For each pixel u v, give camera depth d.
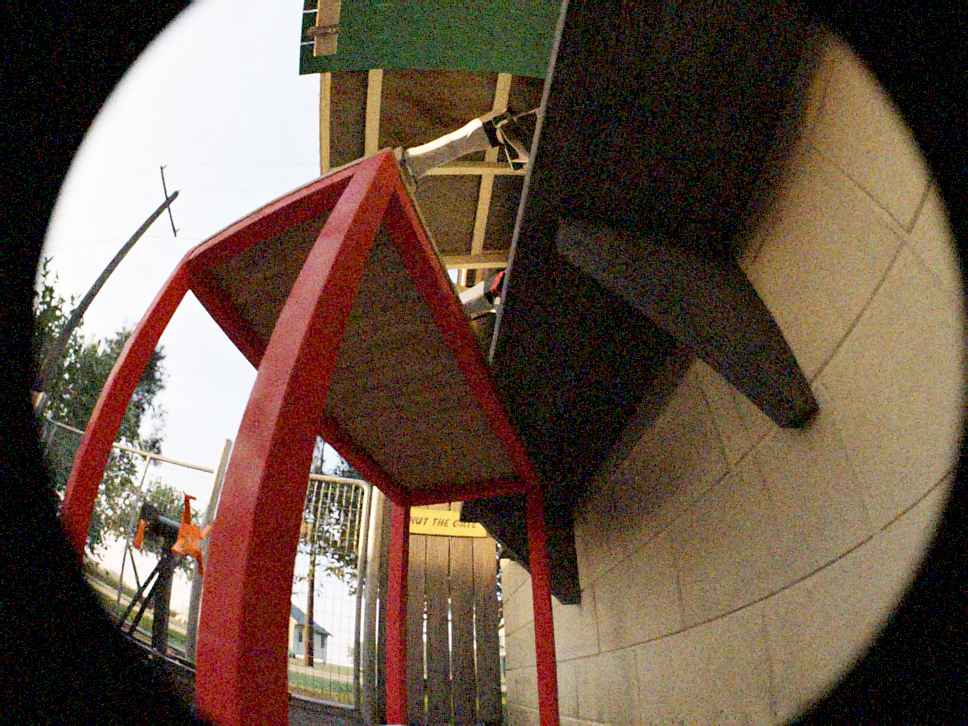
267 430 0.193
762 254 0.505
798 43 0.319
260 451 0.185
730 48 0.352
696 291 0.478
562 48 0.379
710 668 0.455
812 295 0.403
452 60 1.129
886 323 0.284
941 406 0.203
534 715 1.248
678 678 0.523
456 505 2.624
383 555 2.319
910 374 0.249
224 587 0.138
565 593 1.050
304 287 0.274
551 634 0.715
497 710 1.755
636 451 0.873
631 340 0.726
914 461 0.229
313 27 0.896
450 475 0.970
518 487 0.958
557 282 0.632
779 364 0.417
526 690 1.420
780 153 0.435
